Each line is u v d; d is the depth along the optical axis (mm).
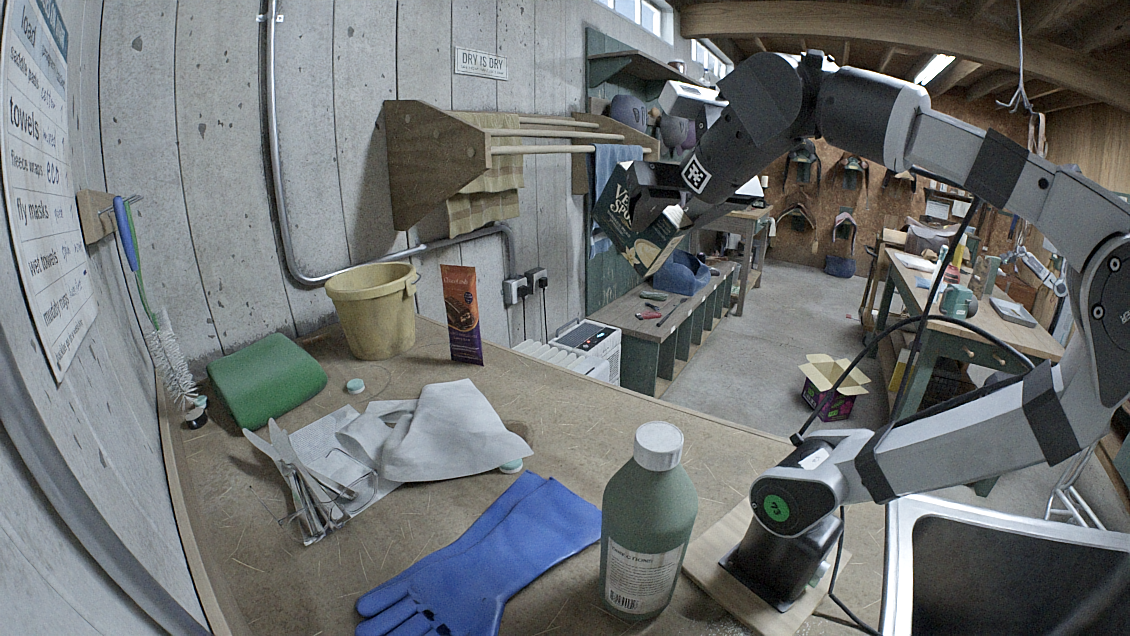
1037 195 116
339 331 886
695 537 400
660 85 2017
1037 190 116
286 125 715
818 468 264
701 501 450
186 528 257
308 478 405
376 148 941
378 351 753
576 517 409
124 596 93
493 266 1440
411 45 925
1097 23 639
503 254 1473
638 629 300
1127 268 70
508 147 865
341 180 881
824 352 2635
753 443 544
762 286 3985
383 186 992
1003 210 3075
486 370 742
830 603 296
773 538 303
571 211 1777
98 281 284
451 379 709
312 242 853
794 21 1940
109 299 324
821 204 4436
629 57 1497
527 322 1680
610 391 682
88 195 231
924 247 2272
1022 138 2656
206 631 131
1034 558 276
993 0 988
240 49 556
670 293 2397
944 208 3538
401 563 354
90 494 114
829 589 291
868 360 2496
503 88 1263
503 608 305
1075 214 98
